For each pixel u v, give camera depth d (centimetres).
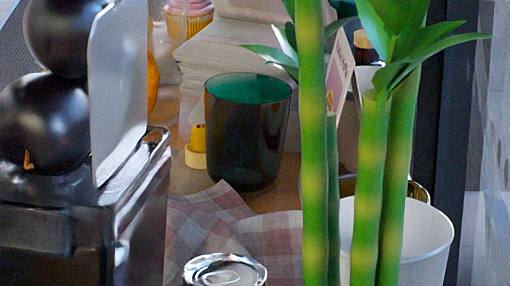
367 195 66.5
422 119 203.0
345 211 85.0
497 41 464.6
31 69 425.0
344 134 120.9
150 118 131.6
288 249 104.6
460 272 213.0
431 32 64.1
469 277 213.4
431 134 203.9
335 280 73.4
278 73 121.9
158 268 85.7
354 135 120.2
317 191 68.8
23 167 78.5
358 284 69.0
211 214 106.0
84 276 75.5
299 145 126.8
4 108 76.0
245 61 123.6
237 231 105.4
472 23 197.1
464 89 200.3
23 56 436.7
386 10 58.8
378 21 62.8
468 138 204.2
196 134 121.7
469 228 210.0
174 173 121.9
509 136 382.0
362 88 125.3
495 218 330.9
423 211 84.4
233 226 106.0
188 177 121.1
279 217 105.7
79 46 74.6
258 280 83.0
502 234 322.6
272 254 104.6
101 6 74.9
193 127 122.1
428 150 204.9
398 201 68.3
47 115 75.3
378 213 67.4
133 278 80.0
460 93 200.5
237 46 125.4
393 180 67.8
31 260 75.8
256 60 123.5
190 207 106.1
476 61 199.4
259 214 114.5
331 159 71.1
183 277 82.3
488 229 325.0
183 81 132.9
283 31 73.1
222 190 116.7
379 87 62.8
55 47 74.5
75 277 75.6
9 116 75.7
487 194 344.2
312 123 67.3
